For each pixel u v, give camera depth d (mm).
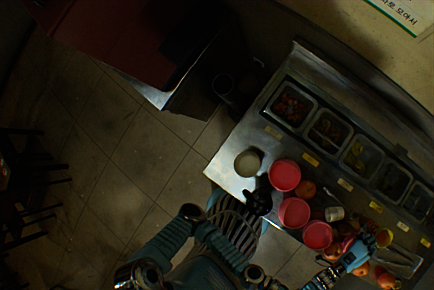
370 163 911
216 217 1014
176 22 701
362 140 877
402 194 830
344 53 693
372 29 501
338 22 572
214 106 1572
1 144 1191
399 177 909
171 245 531
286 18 733
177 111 1086
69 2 331
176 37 758
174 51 805
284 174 865
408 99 637
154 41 667
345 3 484
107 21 455
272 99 898
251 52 1365
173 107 1019
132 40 576
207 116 1573
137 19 541
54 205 1683
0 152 1134
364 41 567
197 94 1177
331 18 577
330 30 634
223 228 913
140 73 709
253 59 1482
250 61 1578
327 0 518
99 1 397
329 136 936
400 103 704
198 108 1320
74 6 347
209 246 665
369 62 637
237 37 1146
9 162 1179
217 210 1154
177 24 716
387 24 447
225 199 1254
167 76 873
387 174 910
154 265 433
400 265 776
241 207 1174
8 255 1796
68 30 370
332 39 660
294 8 650
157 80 826
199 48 941
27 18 1869
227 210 1064
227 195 1359
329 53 761
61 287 1699
